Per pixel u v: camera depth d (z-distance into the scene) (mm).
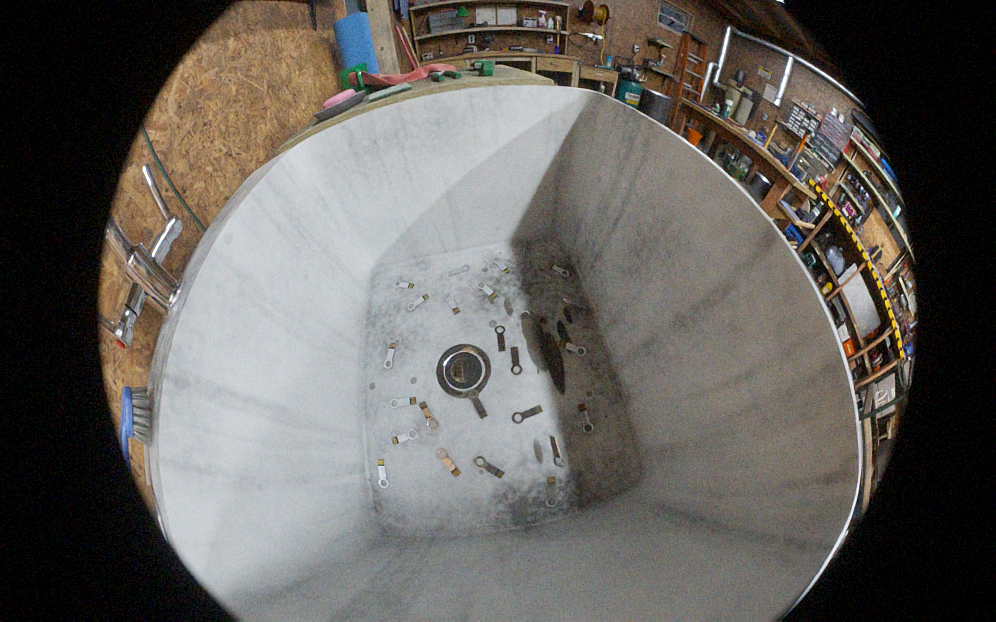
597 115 266
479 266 468
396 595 94
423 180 340
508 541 208
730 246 139
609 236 329
